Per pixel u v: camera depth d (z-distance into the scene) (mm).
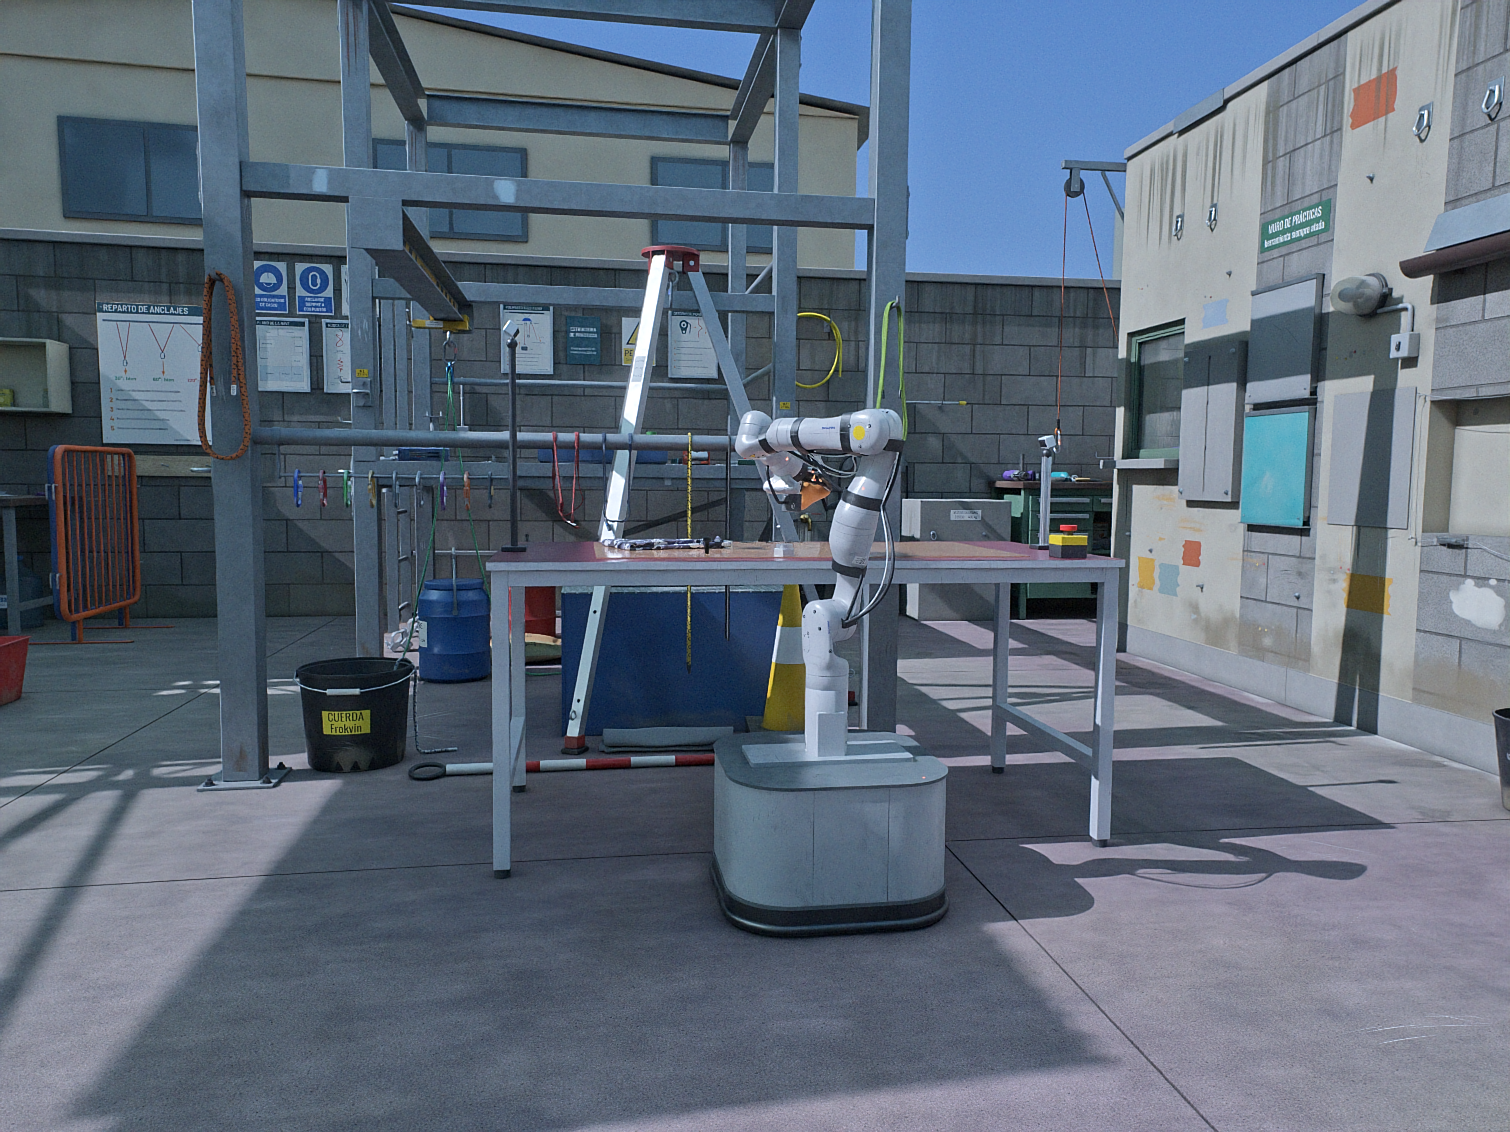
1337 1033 1795
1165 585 5261
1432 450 3647
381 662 3524
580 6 4857
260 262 6533
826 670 2280
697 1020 1800
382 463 4828
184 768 3299
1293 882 2455
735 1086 1610
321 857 2546
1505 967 2053
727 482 3358
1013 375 7355
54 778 3192
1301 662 4271
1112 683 2630
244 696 3109
